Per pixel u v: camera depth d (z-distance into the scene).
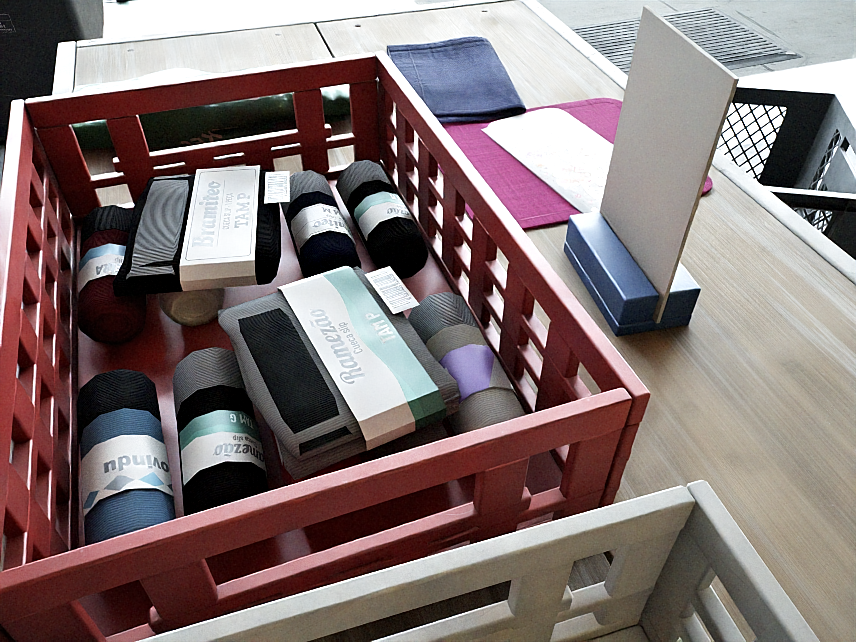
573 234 0.526
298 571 0.297
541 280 0.358
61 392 0.401
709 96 0.382
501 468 0.297
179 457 0.396
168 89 0.513
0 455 0.287
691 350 0.473
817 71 2.083
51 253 0.459
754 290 0.518
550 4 2.486
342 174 0.555
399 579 0.239
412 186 0.541
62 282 0.469
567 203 0.595
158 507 0.337
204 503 0.334
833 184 1.407
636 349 0.473
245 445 0.360
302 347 0.381
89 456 0.355
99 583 0.251
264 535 0.267
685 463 0.407
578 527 0.253
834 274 0.532
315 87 0.550
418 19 0.900
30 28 1.548
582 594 0.303
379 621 0.338
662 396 0.443
